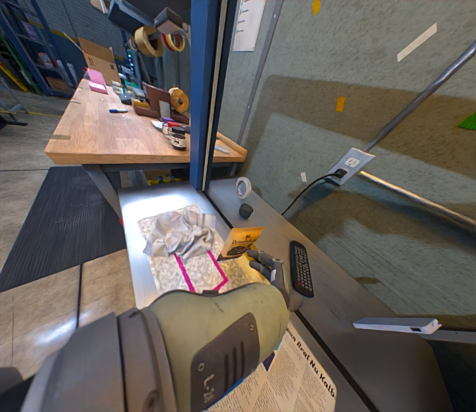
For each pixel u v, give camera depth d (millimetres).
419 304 380
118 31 3799
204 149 401
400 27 283
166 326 51
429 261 343
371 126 356
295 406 186
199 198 492
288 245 441
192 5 234
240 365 57
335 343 262
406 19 275
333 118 415
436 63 264
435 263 336
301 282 328
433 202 305
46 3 3007
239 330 62
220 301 71
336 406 199
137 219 338
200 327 56
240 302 73
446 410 234
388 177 358
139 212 362
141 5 921
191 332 53
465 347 336
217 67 271
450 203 295
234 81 691
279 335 76
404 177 336
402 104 308
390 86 314
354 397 212
